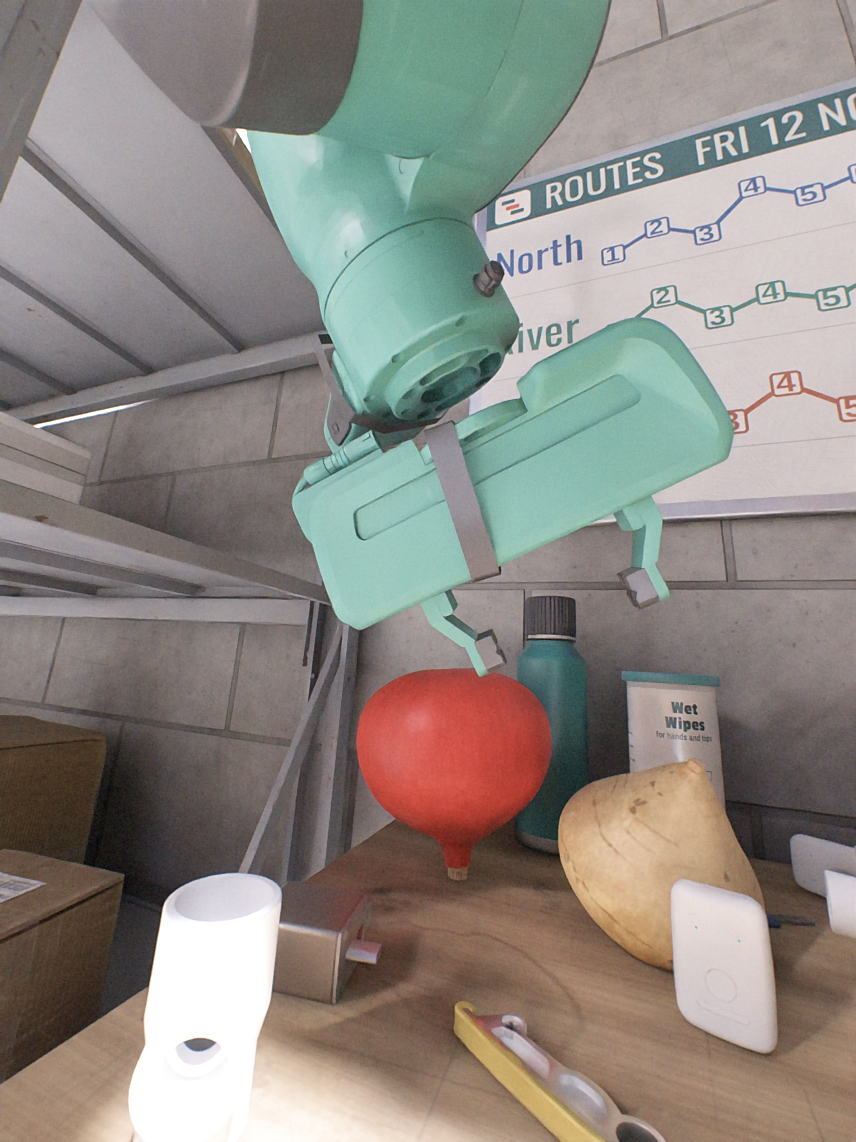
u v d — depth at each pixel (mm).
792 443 497
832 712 439
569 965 251
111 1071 170
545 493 205
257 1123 154
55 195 556
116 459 960
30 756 548
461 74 143
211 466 848
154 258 658
